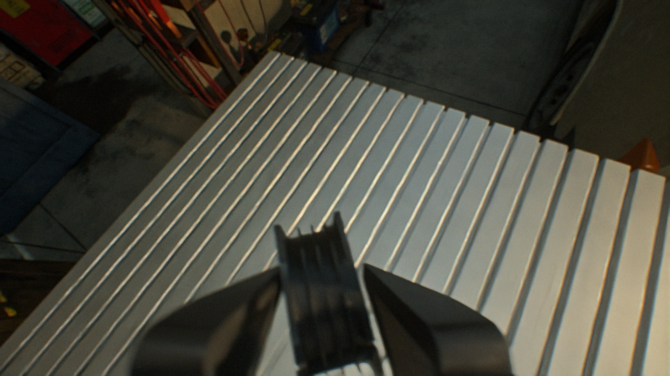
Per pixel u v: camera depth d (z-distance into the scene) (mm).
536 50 1484
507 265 320
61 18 2019
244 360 92
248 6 1487
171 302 367
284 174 442
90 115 1877
